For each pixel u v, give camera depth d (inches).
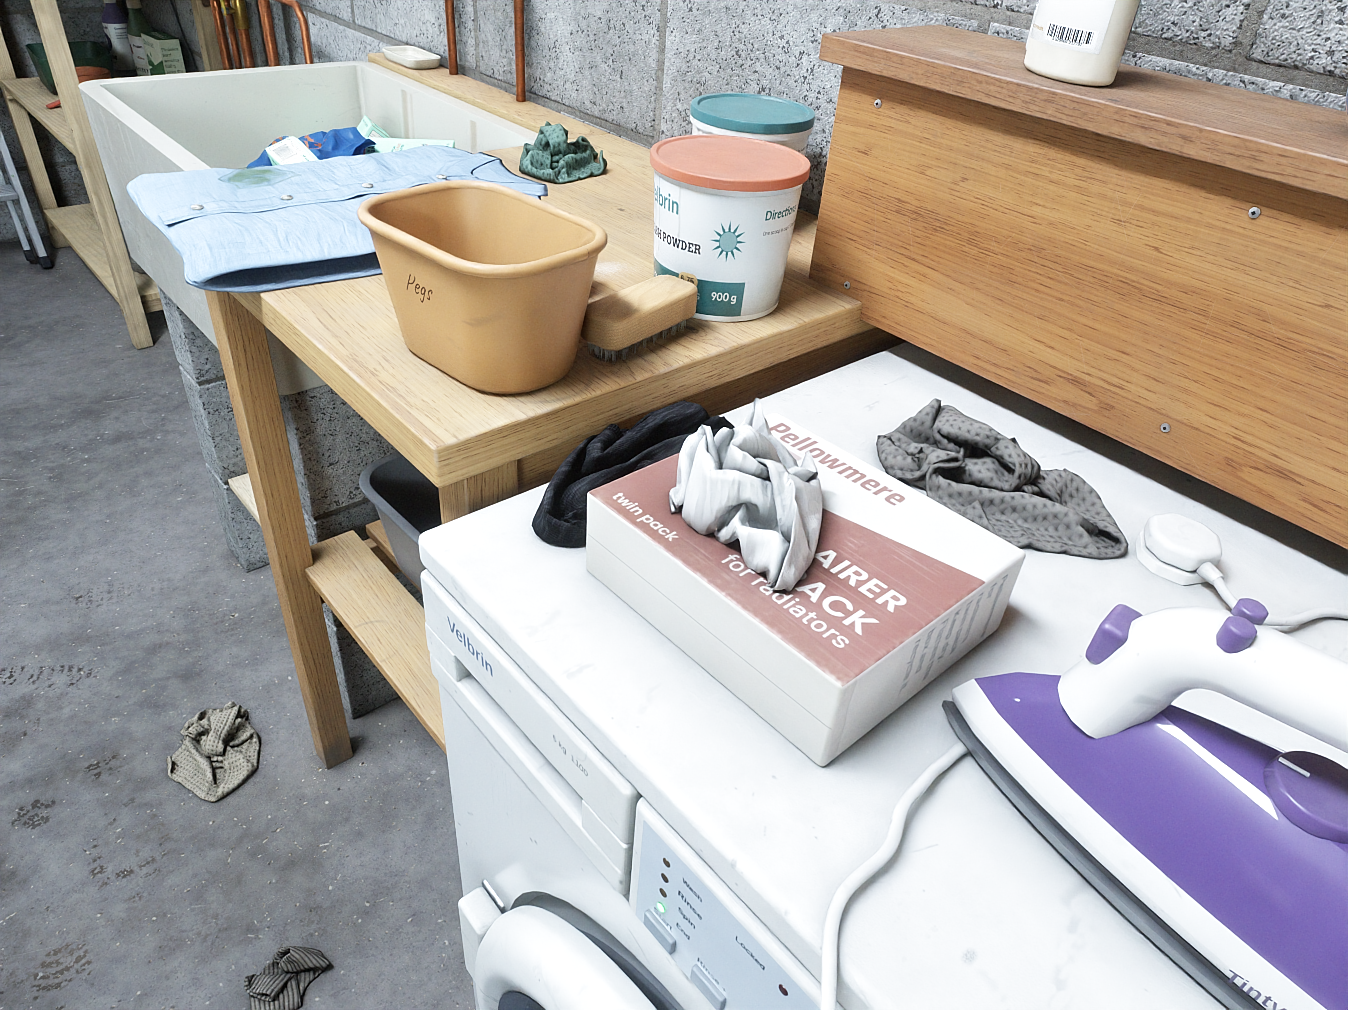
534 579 22.58
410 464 48.92
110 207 90.42
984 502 26.11
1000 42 31.46
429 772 57.53
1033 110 25.88
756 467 19.54
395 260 25.37
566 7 49.86
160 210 33.41
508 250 28.66
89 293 108.86
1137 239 25.55
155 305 99.24
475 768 27.21
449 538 23.63
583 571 22.96
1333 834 14.09
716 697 19.88
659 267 31.50
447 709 27.31
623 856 20.42
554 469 28.21
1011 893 16.57
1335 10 25.35
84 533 73.61
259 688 62.00
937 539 21.03
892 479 22.94
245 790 55.50
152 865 51.15
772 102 38.66
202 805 54.45
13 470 79.68
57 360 95.56
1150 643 15.17
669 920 19.64
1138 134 24.02
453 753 28.40
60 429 85.31
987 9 32.73
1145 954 15.80
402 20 63.32
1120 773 16.06
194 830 53.09
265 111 59.21
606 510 21.19
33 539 72.57
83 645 63.95
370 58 62.60
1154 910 15.84
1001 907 16.33
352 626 45.35
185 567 71.22
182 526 75.21
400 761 58.04
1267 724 20.41
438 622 24.48
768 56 40.71
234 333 39.97
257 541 70.45
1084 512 26.24
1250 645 14.24
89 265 103.31
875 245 32.33
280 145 43.44
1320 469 24.03
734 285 30.50
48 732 57.84
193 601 68.27
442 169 39.04
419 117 57.83
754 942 17.03
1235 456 25.55
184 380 63.99
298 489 50.69
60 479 79.13
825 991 14.81
